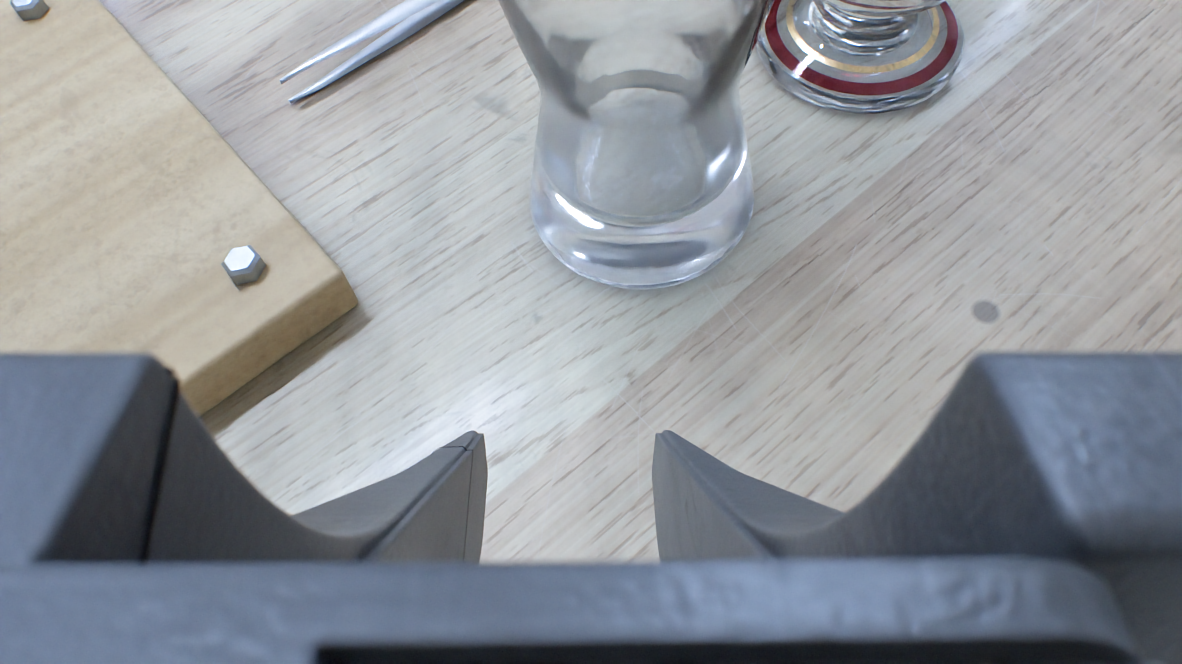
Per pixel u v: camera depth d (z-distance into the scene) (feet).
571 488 0.776
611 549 0.748
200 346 0.799
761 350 0.831
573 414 0.810
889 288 0.856
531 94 1.007
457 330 0.861
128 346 0.804
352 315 0.876
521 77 1.021
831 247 0.883
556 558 0.747
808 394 0.807
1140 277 0.846
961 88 0.974
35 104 0.962
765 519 0.292
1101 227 0.876
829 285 0.861
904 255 0.873
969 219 0.889
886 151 0.937
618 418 0.806
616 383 0.823
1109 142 0.926
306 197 0.953
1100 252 0.862
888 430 0.785
